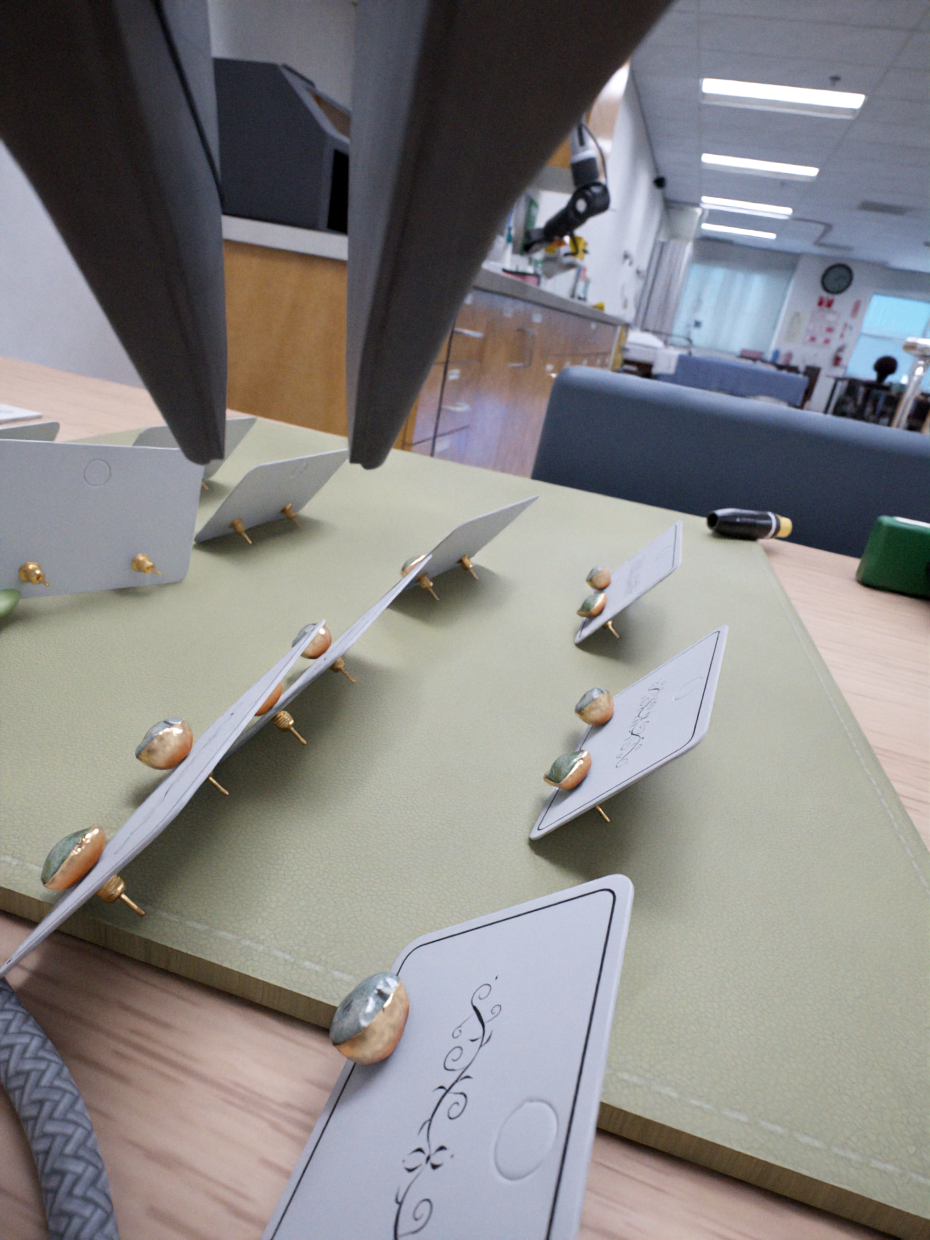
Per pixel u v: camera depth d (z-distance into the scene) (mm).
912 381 1330
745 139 7001
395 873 111
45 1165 69
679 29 4827
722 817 138
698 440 423
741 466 419
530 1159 57
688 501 431
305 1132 79
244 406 1540
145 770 123
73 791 115
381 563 235
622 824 131
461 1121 65
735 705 183
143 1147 76
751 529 347
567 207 1680
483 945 85
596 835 127
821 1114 86
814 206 9328
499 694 168
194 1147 76
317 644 154
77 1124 72
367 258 50
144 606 178
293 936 97
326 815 120
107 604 176
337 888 106
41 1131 71
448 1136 64
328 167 1380
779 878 125
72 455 160
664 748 113
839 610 288
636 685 161
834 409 14105
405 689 163
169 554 189
